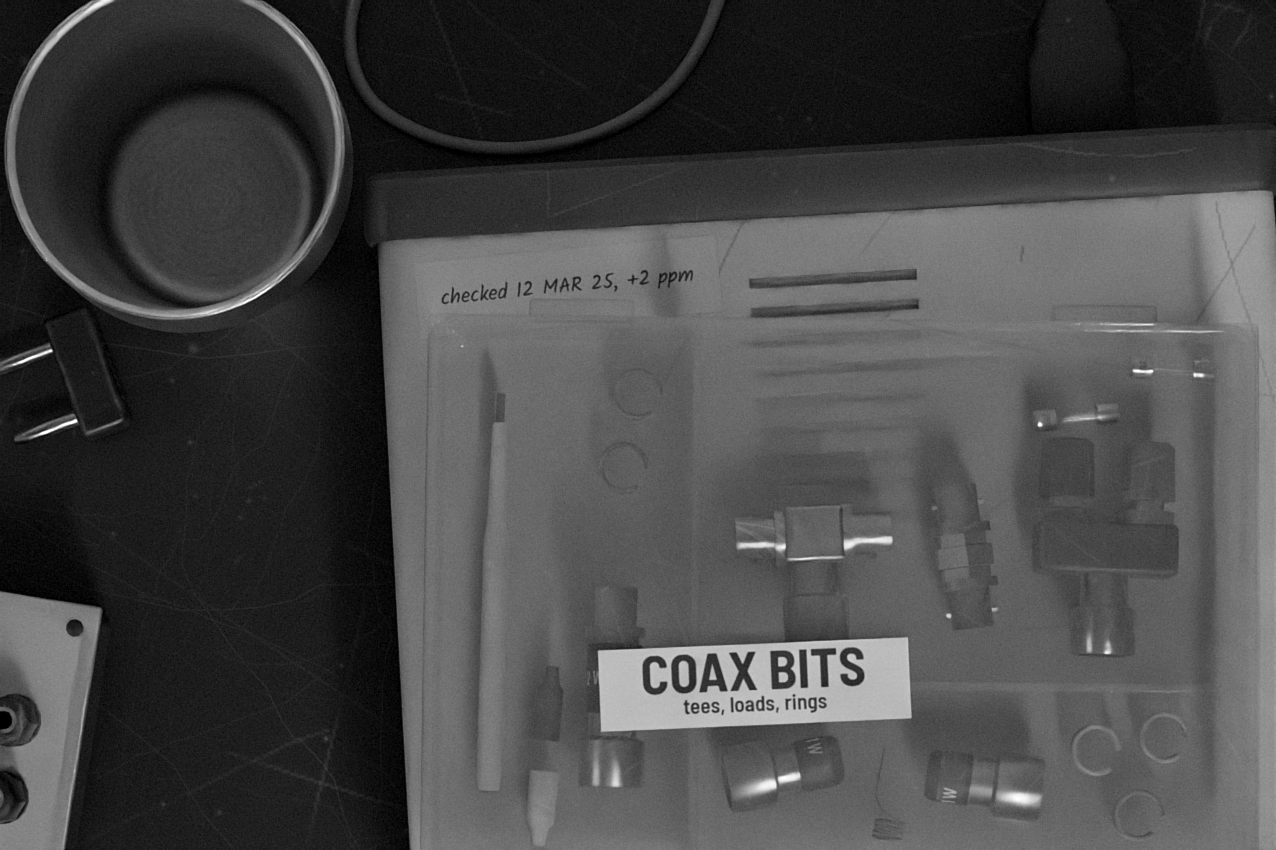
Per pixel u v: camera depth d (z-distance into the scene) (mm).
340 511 955
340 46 966
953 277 886
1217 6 968
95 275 894
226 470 956
